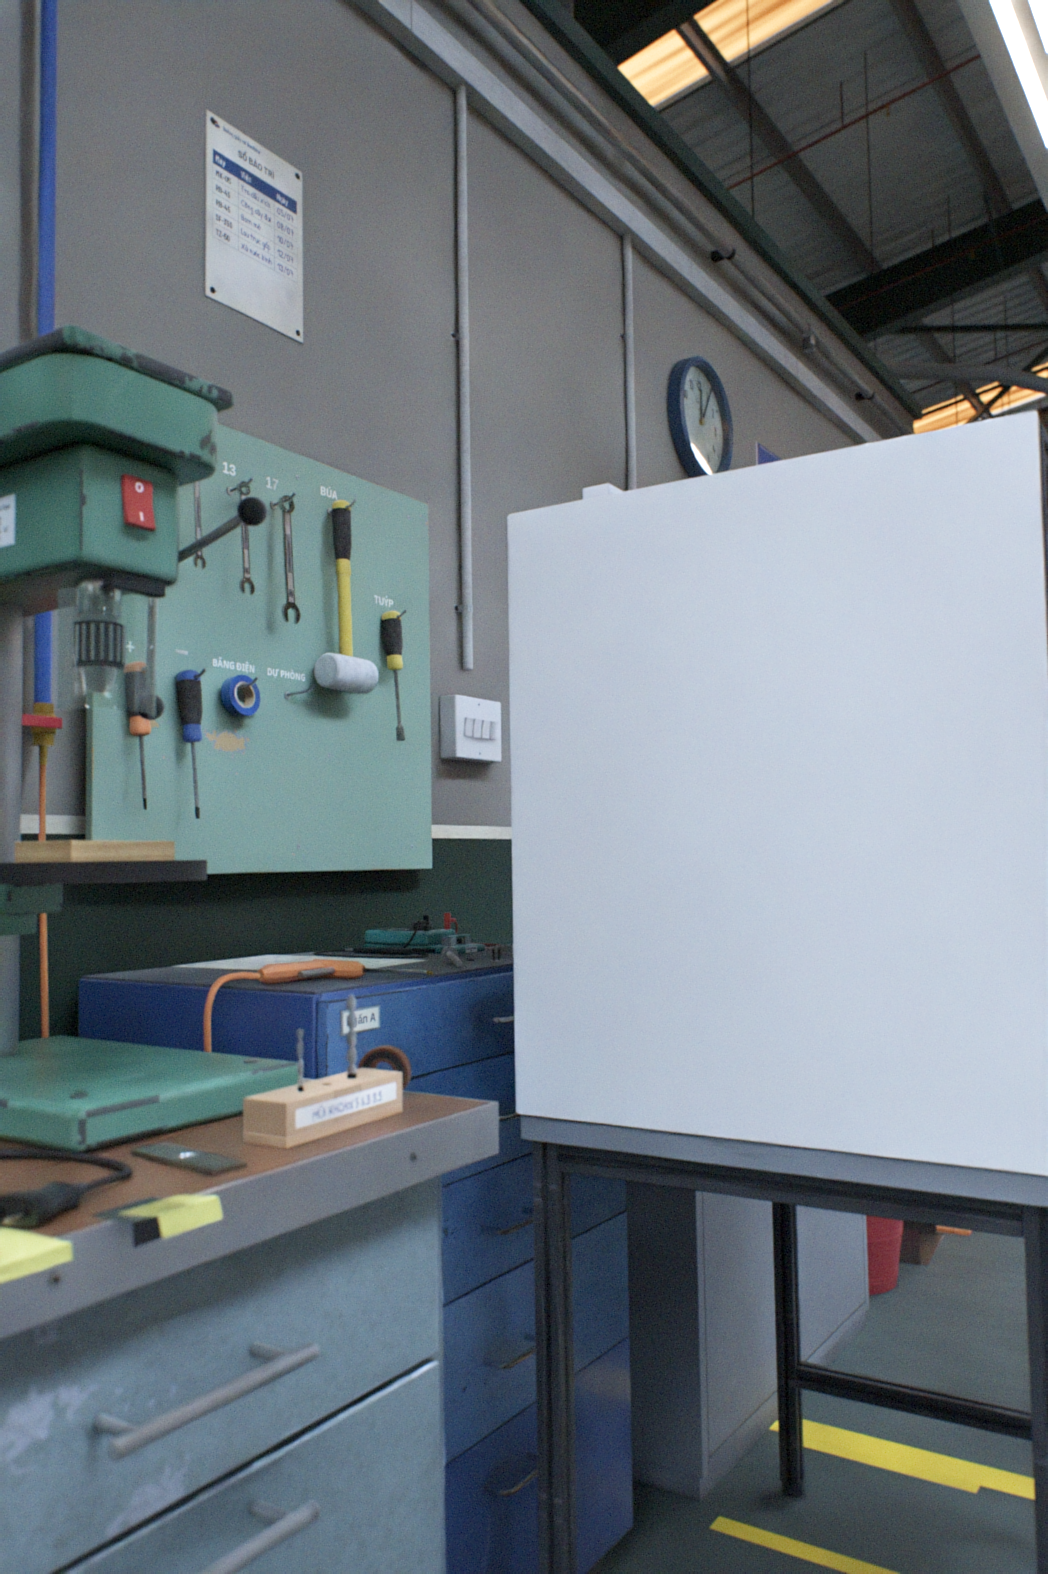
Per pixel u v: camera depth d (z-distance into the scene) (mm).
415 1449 973
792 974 1243
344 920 2035
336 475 2014
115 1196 772
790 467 1269
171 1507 780
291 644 1906
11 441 1025
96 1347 730
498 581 2472
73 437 1018
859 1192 1213
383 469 2178
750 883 1272
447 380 2356
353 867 2003
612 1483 1785
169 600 1705
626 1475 1820
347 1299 915
